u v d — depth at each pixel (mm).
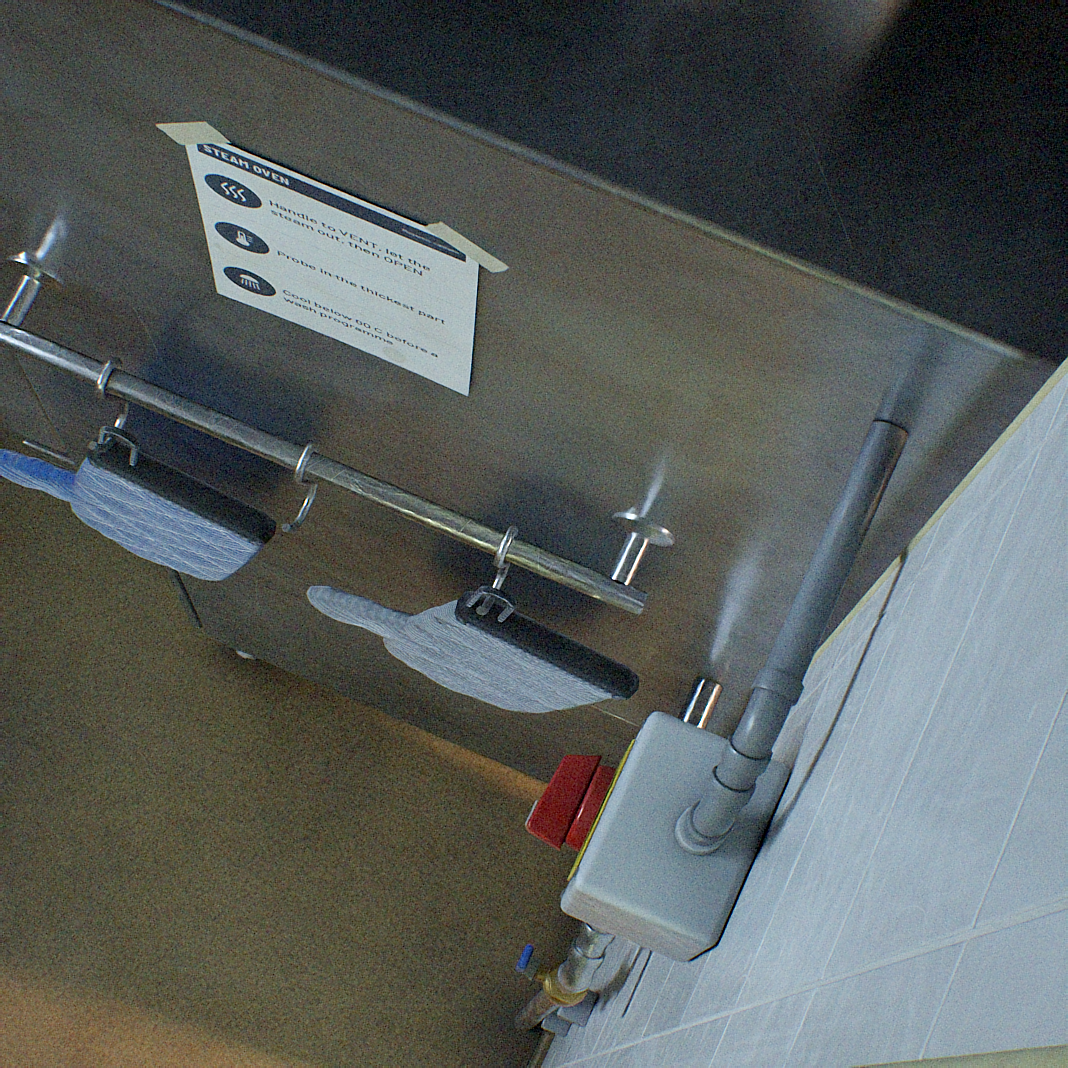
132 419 1623
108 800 2579
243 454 1584
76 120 1091
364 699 2490
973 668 676
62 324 1456
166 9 917
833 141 914
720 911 1075
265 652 2468
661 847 1081
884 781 757
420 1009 2537
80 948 2535
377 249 1082
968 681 674
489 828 2594
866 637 1039
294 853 2575
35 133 1133
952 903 540
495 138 907
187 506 1471
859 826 768
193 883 2560
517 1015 2448
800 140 913
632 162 907
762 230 902
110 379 1344
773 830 1061
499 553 1325
